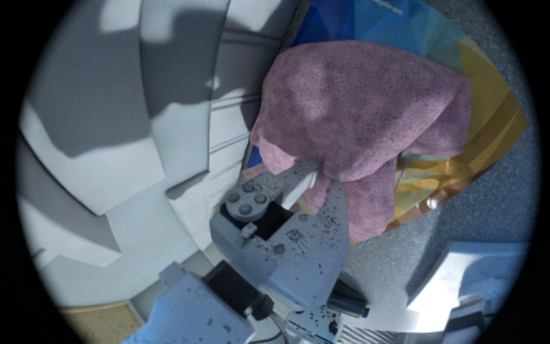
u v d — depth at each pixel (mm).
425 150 79
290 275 51
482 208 65
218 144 184
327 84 87
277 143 135
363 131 80
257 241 62
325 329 241
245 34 97
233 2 68
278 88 102
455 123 61
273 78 121
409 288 149
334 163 102
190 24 66
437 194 97
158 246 242
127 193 99
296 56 92
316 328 244
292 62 93
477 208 70
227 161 228
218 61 100
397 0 55
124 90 55
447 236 97
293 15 109
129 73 51
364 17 78
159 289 375
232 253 63
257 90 161
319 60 84
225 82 122
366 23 80
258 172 239
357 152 85
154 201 158
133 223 146
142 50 56
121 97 56
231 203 72
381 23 73
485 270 51
